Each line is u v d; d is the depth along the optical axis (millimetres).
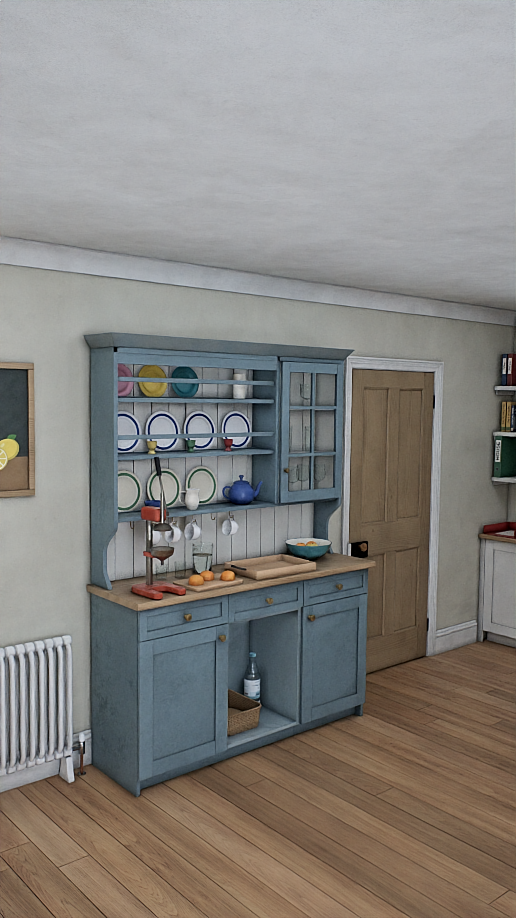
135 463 3967
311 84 1732
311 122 1968
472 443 5846
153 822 3403
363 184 2525
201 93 1790
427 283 4621
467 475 5832
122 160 2301
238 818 3443
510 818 3474
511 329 6071
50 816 3443
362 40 1519
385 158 2252
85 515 3851
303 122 1969
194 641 3742
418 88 1748
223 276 4241
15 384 3571
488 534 5924
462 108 1864
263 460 4371
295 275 4380
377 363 5102
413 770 3910
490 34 1490
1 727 3513
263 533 4542
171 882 2985
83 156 2268
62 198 2749
